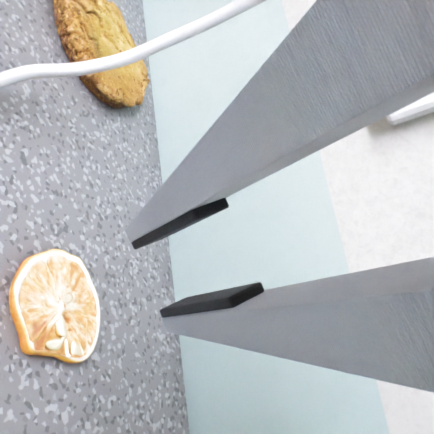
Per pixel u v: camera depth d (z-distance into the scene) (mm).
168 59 369
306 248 280
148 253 289
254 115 65
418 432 230
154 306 278
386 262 258
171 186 90
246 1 219
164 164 343
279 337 77
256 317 80
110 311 243
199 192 83
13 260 199
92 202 256
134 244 116
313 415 253
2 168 209
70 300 216
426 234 253
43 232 219
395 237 259
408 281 58
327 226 278
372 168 275
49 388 196
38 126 237
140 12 380
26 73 212
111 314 243
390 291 56
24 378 187
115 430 222
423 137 268
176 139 344
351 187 278
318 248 276
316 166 291
